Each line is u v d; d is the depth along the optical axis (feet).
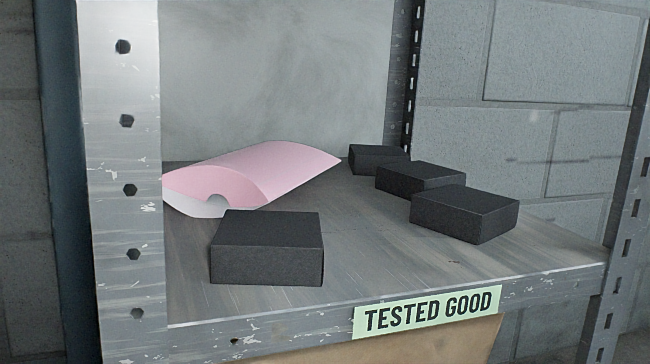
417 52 2.540
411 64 2.602
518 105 3.058
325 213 1.689
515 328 3.610
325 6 2.391
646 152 1.317
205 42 2.234
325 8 2.394
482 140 3.021
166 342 0.949
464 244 1.475
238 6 2.244
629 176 1.321
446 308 1.193
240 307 1.041
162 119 2.255
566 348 3.906
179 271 1.189
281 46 2.366
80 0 0.744
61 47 1.869
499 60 2.906
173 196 1.688
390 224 1.616
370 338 1.353
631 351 3.897
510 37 2.892
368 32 2.509
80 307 2.163
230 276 1.131
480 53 2.850
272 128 2.460
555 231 1.637
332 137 2.593
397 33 2.566
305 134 2.533
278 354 1.236
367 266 1.283
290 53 2.391
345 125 2.602
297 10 2.347
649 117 1.284
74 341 2.194
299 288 1.142
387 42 2.562
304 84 2.459
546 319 3.704
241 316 1.009
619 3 3.142
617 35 3.203
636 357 3.815
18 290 2.262
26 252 2.232
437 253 1.395
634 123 1.419
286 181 1.722
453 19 2.724
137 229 0.871
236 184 1.647
